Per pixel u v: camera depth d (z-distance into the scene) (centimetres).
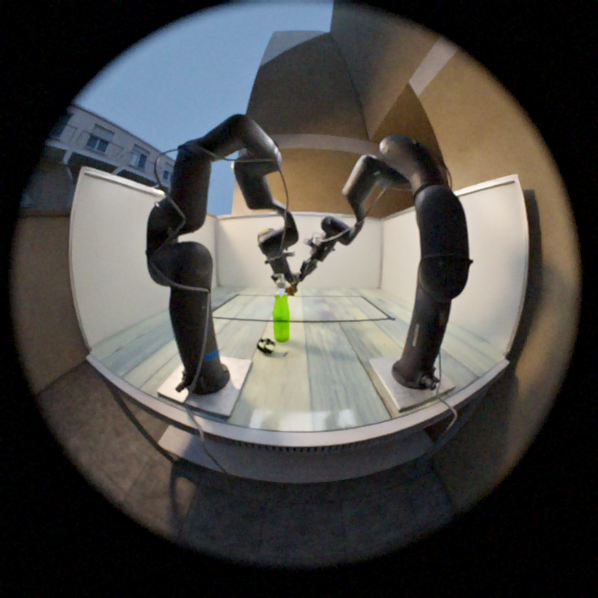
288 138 153.5
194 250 24.3
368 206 166.1
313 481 37.7
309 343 53.8
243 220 139.9
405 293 105.7
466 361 29.3
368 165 35.3
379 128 118.6
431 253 19.7
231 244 143.7
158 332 50.7
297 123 148.3
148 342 42.1
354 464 44.6
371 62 55.6
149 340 43.5
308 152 156.8
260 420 23.4
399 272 114.3
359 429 20.7
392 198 162.4
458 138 34.7
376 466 40.0
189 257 23.5
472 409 26.4
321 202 167.8
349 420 23.0
